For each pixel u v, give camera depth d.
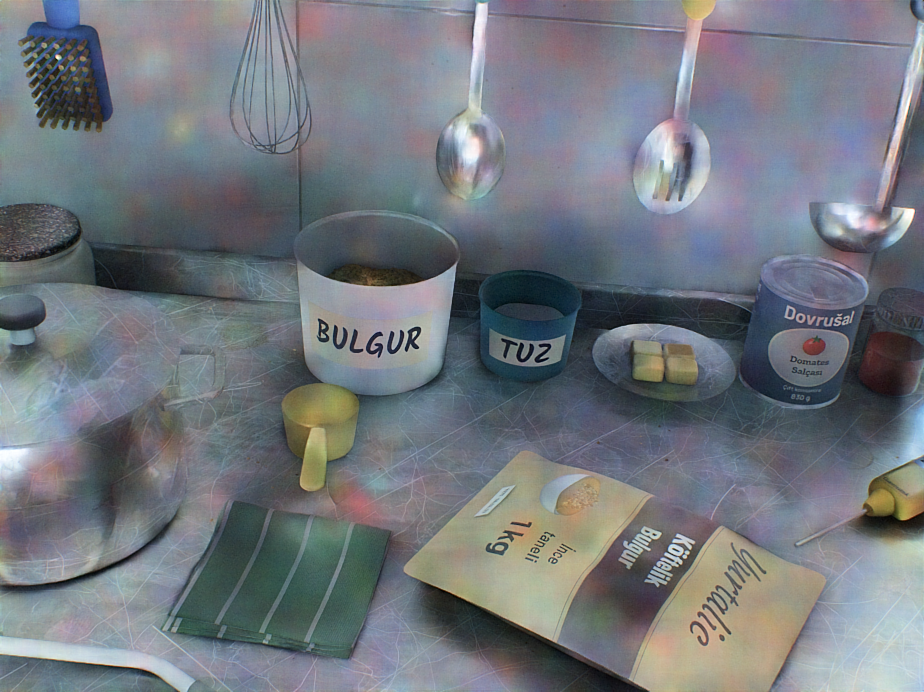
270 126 1.161
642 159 0.935
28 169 1.203
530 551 0.838
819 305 1.064
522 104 1.132
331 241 1.155
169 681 0.786
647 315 1.219
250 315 1.215
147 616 0.846
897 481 0.993
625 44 1.094
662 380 1.144
